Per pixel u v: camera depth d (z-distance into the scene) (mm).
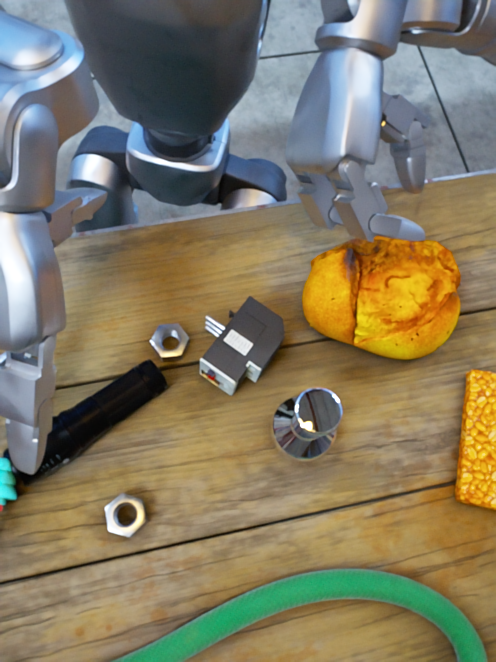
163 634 455
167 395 521
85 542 475
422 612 456
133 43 560
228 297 557
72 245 567
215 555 477
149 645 441
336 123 393
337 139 393
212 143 781
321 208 465
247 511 491
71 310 543
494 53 469
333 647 459
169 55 565
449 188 615
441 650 463
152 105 647
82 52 341
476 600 477
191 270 564
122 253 567
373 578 459
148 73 597
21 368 363
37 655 445
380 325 501
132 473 496
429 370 543
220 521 487
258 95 1773
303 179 476
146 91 626
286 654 455
